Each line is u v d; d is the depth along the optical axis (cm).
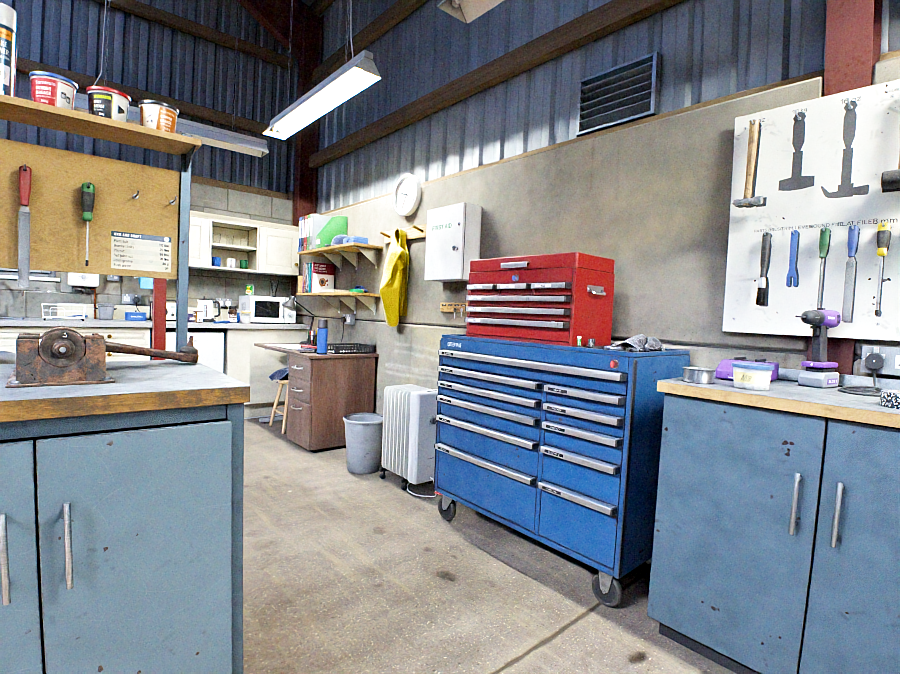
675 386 148.8
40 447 85.5
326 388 354.5
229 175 490.1
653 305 210.5
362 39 427.6
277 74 515.8
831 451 120.4
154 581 99.4
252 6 457.8
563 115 270.7
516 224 271.6
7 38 111.2
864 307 151.6
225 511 108.4
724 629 139.7
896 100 144.3
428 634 157.9
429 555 211.0
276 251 478.3
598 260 208.1
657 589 155.8
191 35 456.1
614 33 246.2
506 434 207.5
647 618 170.6
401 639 154.8
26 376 94.5
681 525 150.1
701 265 194.8
